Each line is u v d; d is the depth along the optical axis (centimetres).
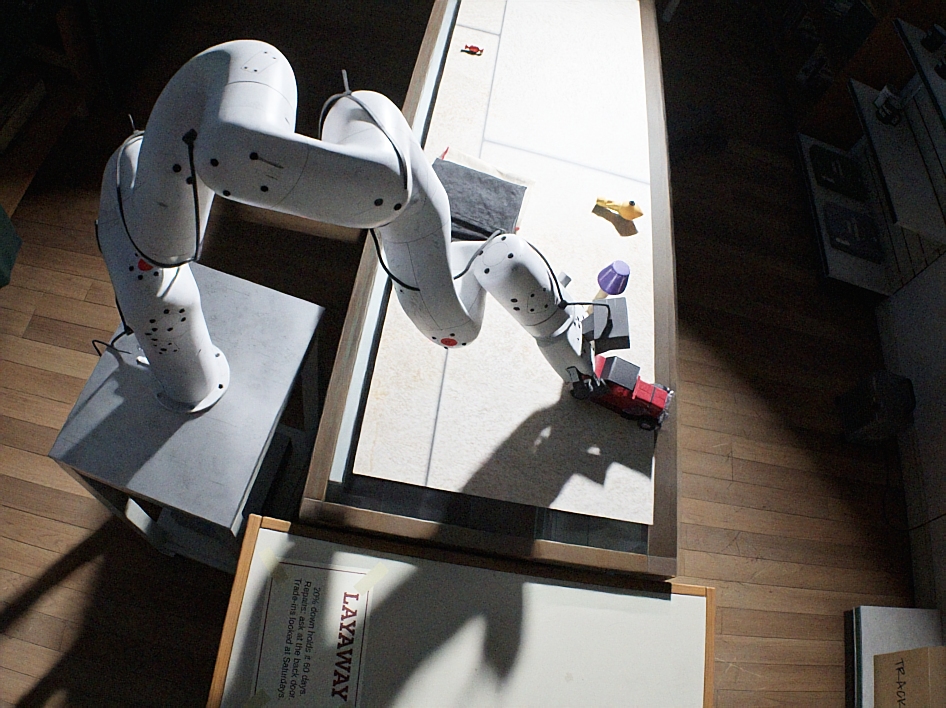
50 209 200.4
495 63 133.7
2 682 138.3
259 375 102.9
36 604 149.4
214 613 160.4
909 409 207.8
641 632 90.9
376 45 267.7
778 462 218.3
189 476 93.5
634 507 95.9
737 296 247.7
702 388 224.8
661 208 126.7
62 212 201.0
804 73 307.8
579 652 87.8
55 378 177.0
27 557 153.9
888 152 236.4
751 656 185.4
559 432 98.7
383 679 81.0
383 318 175.4
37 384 174.8
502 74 132.4
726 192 273.5
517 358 102.8
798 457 221.1
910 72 252.2
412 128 122.0
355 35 268.1
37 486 162.7
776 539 205.0
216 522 91.5
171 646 154.0
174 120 57.8
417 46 272.6
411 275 72.9
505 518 158.4
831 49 277.9
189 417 97.3
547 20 145.2
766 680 182.8
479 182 112.3
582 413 101.0
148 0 216.8
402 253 72.4
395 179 57.7
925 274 236.3
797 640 190.5
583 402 101.9
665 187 129.7
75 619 150.6
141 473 91.9
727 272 252.1
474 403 97.8
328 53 259.5
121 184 66.3
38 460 165.8
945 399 215.0
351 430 94.2
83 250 196.8
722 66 319.3
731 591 193.7
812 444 224.9
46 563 154.7
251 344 104.9
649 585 94.3
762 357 237.1
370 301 104.2
